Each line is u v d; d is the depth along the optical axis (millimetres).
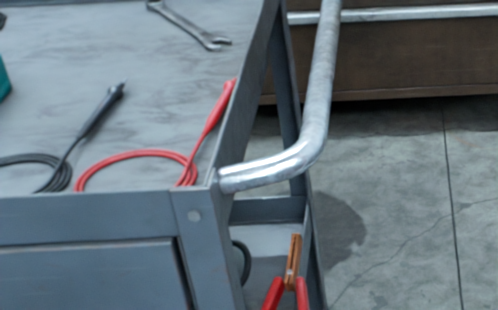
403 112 2490
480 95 2562
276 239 1225
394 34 2194
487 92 2301
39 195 638
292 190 1238
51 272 675
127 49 942
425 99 2551
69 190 716
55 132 796
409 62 2240
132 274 680
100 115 802
